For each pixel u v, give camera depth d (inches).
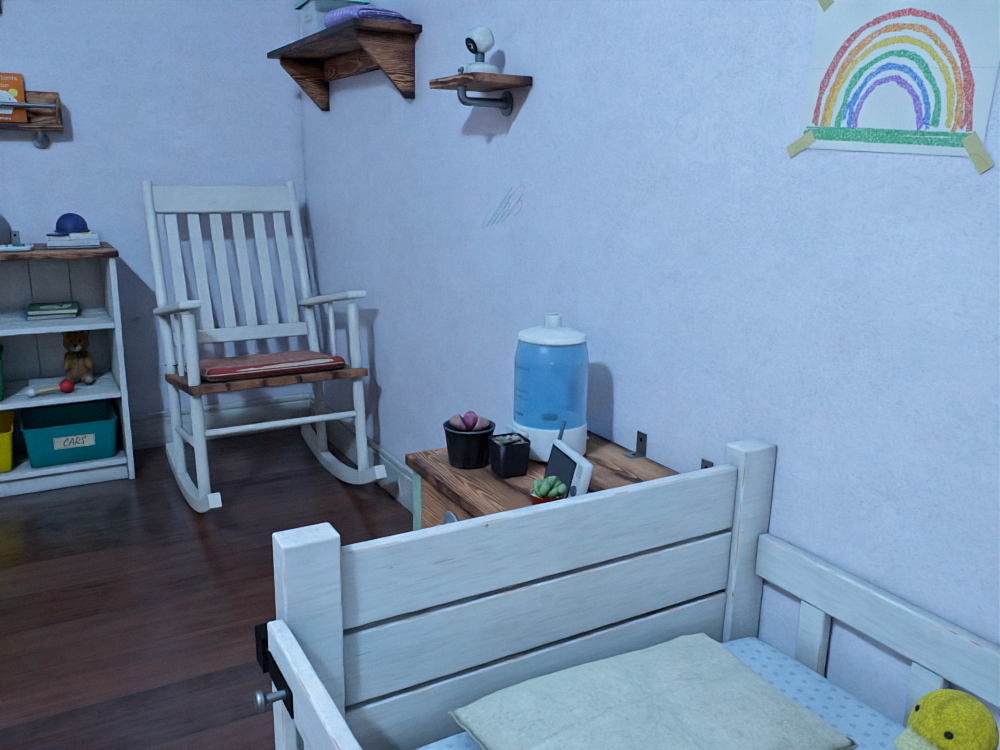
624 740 37.88
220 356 130.71
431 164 91.33
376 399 113.53
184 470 113.15
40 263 115.24
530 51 72.21
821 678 48.02
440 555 42.17
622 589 49.09
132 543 95.76
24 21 108.87
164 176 121.16
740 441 52.95
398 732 43.25
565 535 46.00
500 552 44.02
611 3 62.17
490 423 62.31
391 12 90.36
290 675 34.50
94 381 116.87
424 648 42.92
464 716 41.38
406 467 105.72
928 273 42.68
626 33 61.05
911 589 45.41
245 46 122.81
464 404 90.40
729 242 54.37
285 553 37.42
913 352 43.86
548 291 73.66
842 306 47.37
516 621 45.59
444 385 94.30
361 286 114.04
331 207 121.38
